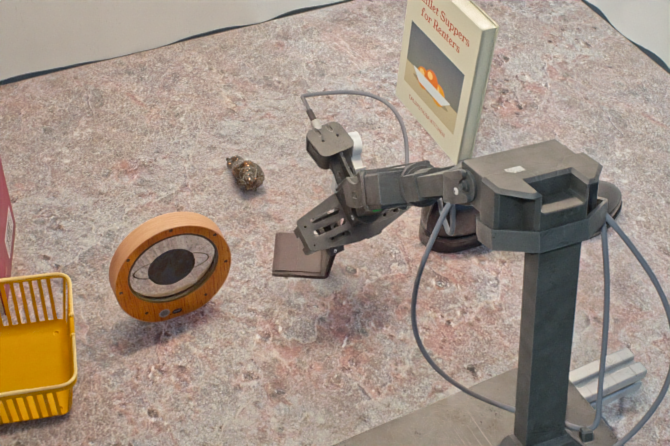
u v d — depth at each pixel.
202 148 1.502
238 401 1.187
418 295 1.323
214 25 1.715
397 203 1.015
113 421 1.157
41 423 1.149
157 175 1.454
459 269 1.360
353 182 1.153
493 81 1.667
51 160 1.463
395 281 1.338
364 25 1.759
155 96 1.582
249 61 1.663
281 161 1.493
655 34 1.736
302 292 1.314
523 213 0.785
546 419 0.881
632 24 1.762
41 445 1.129
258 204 1.425
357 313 1.294
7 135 1.495
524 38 1.762
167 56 1.659
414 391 1.213
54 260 1.326
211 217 1.401
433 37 1.463
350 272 1.344
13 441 1.130
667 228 1.443
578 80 1.684
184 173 1.461
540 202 0.762
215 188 1.443
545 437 0.891
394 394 1.208
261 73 1.642
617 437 1.185
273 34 1.722
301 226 1.185
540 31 1.780
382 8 1.801
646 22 1.738
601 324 1.307
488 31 1.354
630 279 1.367
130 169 1.460
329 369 1.228
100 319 1.261
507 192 0.764
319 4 1.794
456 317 1.300
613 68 1.715
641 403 1.222
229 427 1.161
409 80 1.567
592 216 0.793
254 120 1.556
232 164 1.446
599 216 0.806
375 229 1.211
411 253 1.376
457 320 1.296
